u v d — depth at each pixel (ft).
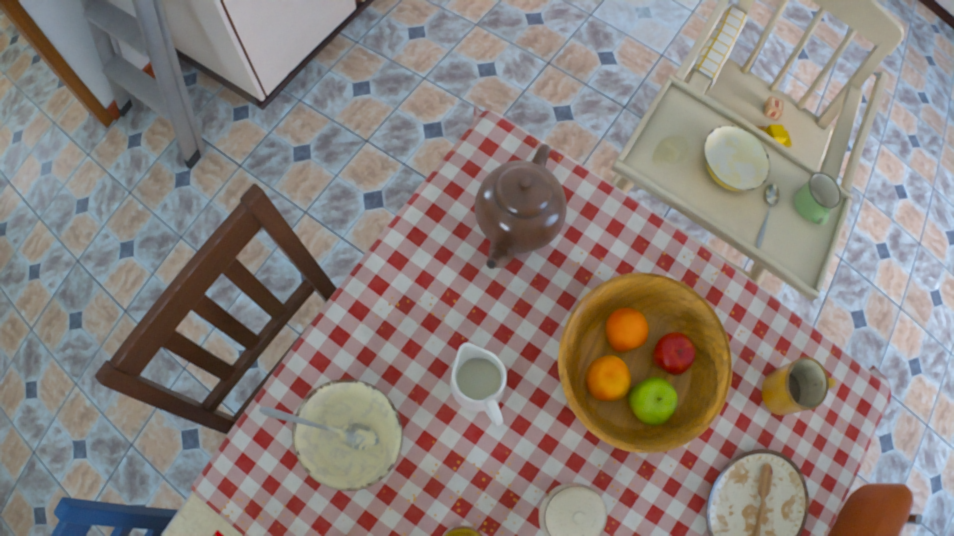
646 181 3.276
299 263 3.434
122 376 2.624
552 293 3.159
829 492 2.821
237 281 3.087
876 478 5.168
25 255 5.853
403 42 6.590
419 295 3.154
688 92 3.492
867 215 6.025
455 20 6.689
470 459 2.917
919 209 6.070
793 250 3.216
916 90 6.628
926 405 5.375
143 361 2.750
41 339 5.565
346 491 2.866
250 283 3.196
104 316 5.649
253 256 5.837
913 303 5.719
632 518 2.828
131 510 2.888
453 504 2.853
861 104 6.490
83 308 5.672
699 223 3.272
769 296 3.143
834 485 2.831
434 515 2.837
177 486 5.174
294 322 5.647
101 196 6.054
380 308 3.130
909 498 2.568
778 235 3.242
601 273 3.191
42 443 5.236
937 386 5.434
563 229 3.261
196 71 6.526
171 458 5.250
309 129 6.252
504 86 6.407
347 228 5.920
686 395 2.986
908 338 5.600
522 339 3.090
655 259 3.209
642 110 6.340
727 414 2.973
